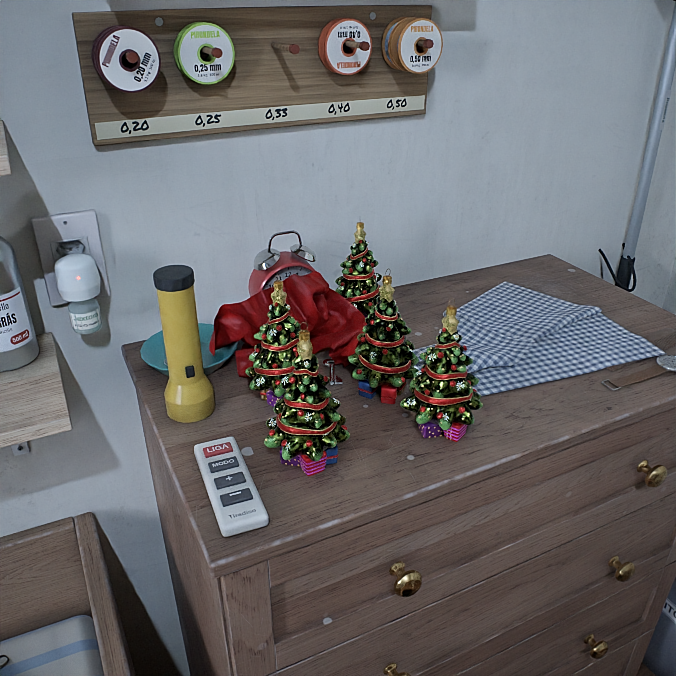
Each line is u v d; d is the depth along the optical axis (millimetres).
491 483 725
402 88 929
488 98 1018
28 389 745
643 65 1133
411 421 758
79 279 787
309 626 700
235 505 615
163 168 842
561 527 840
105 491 1020
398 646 804
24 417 696
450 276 1130
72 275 783
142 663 1229
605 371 855
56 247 813
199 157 857
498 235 1155
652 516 949
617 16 1060
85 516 1005
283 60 836
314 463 666
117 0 734
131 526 1073
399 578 687
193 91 803
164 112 799
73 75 748
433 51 870
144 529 1088
